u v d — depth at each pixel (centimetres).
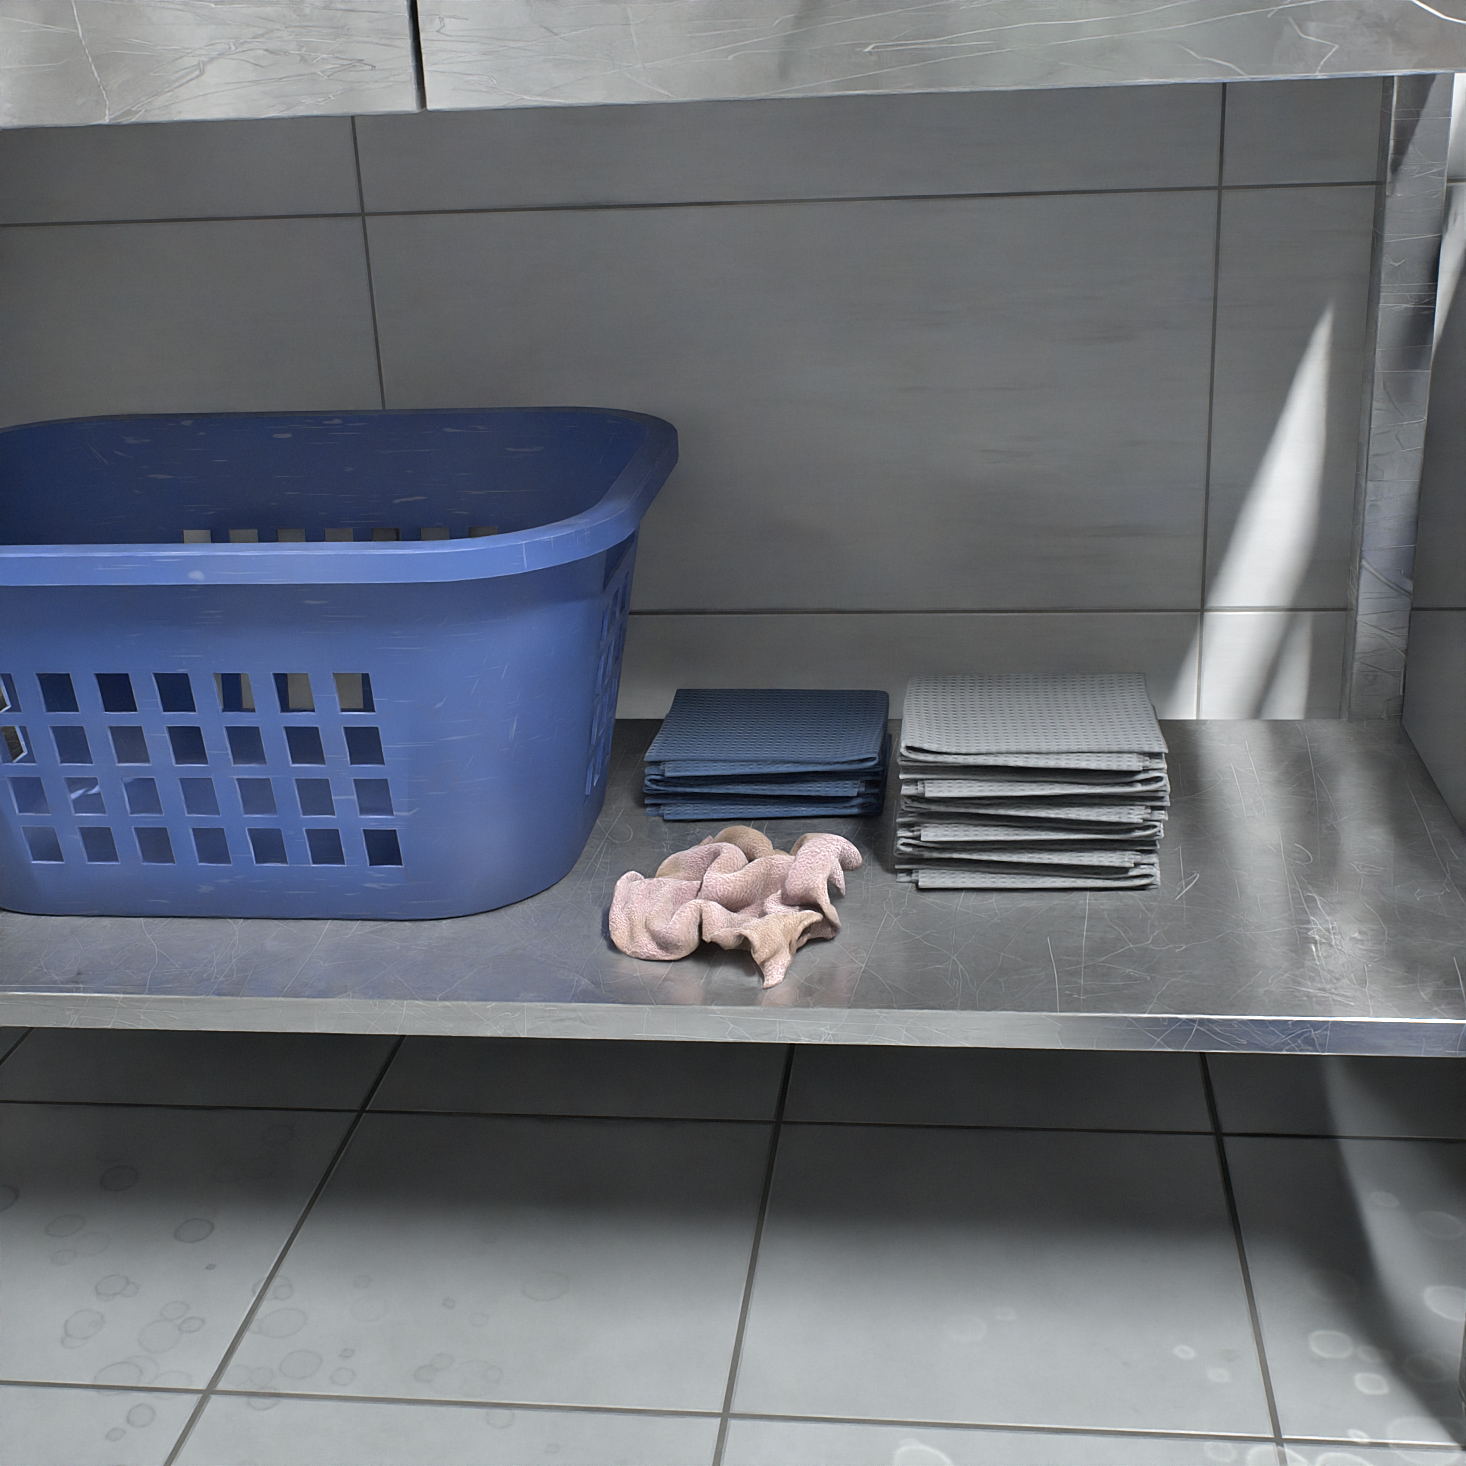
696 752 127.9
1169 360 138.0
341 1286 121.8
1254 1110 136.1
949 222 136.4
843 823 125.5
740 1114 138.4
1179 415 139.3
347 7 84.1
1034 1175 129.9
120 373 147.2
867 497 144.0
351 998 106.4
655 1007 104.3
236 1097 143.4
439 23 83.9
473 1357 114.9
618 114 136.3
